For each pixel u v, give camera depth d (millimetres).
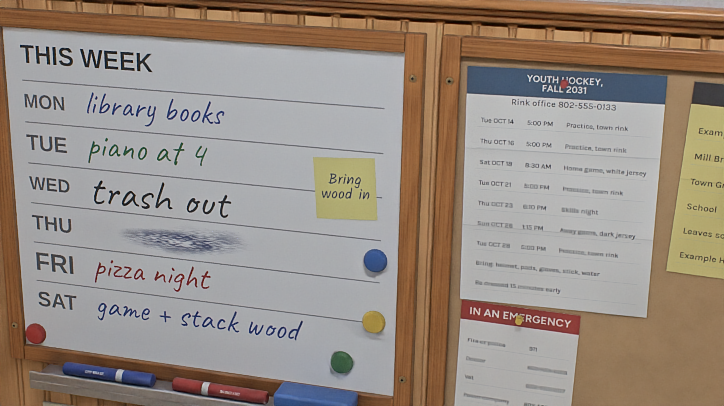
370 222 1312
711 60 1151
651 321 1255
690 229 1212
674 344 1255
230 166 1340
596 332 1276
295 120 1300
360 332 1357
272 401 1396
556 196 1242
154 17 1310
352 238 1324
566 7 1174
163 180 1369
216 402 1372
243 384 1415
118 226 1405
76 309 1458
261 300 1381
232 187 1347
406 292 1318
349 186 1305
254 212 1349
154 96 1340
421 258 1321
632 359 1274
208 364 1428
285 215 1339
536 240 1263
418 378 1367
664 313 1248
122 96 1351
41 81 1375
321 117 1290
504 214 1264
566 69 1200
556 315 1282
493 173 1254
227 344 1412
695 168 1192
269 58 1287
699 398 1266
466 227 1280
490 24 1220
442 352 1327
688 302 1237
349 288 1344
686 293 1235
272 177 1329
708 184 1193
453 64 1224
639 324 1260
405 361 1344
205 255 1384
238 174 1340
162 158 1361
